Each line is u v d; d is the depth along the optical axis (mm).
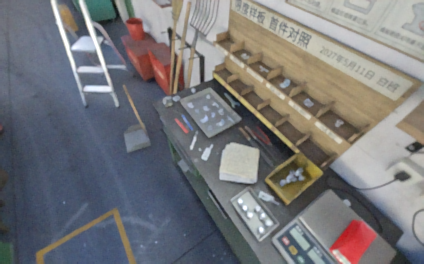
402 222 836
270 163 1013
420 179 673
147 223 1542
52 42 3241
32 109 2273
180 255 1414
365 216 865
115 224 1530
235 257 1417
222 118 1209
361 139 832
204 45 1608
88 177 1768
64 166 1829
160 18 2159
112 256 1397
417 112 487
